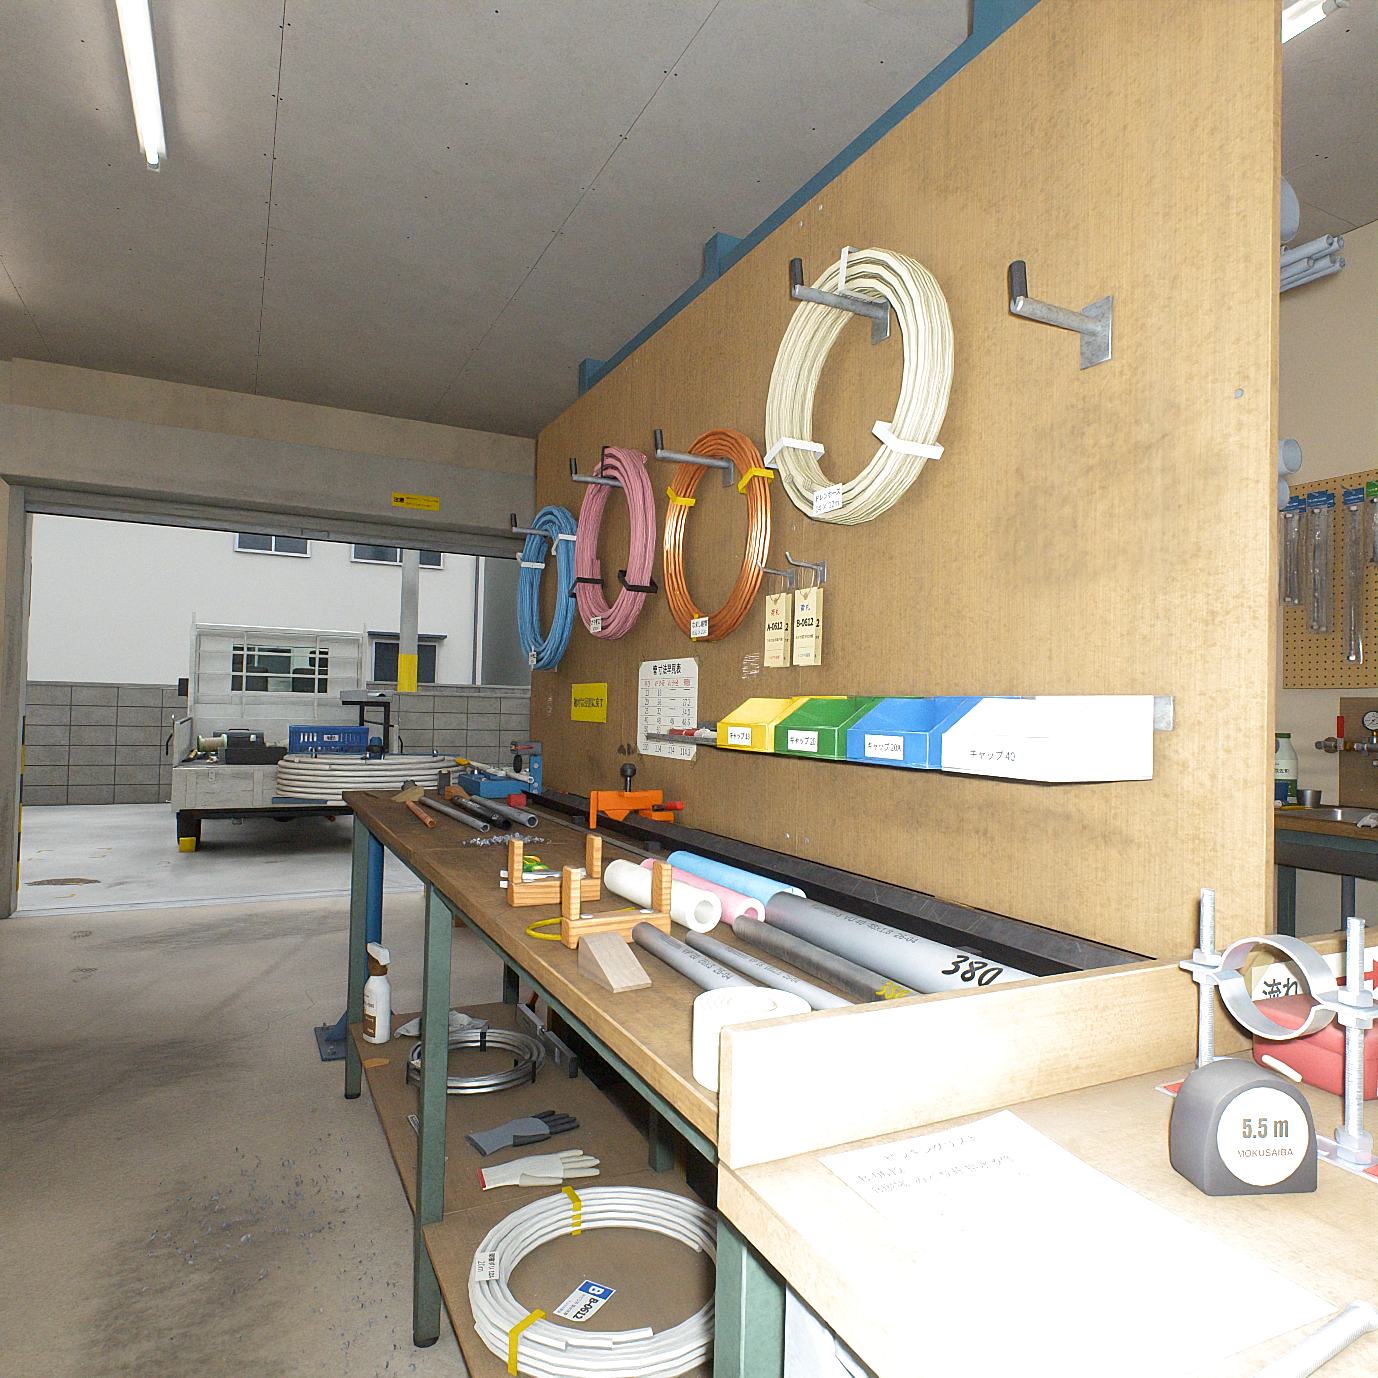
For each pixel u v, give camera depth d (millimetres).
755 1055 544
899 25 2209
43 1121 2394
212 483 4713
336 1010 3305
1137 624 954
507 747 11162
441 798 2486
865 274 1274
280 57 2372
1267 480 838
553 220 3136
